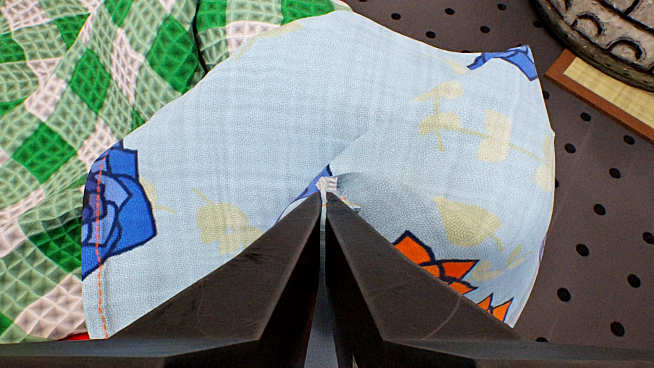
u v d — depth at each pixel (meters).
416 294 0.053
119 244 0.141
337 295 0.074
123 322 0.135
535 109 0.139
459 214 0.112
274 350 0.052
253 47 0.140
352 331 0.062
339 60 0.142
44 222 0.139
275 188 0.146
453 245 0.111
